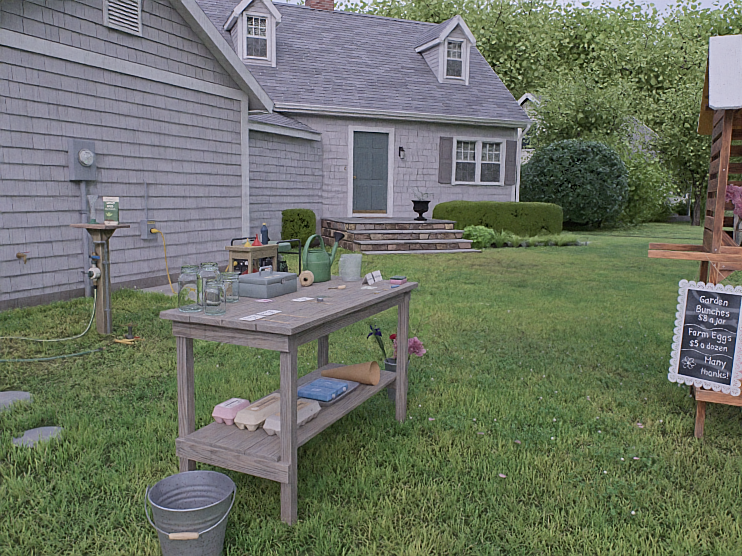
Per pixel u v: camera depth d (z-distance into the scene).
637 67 40.566
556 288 7.902
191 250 8.214
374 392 2.946
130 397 3.554
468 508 2.338
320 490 2.473
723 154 2.935
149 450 2.781
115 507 2.322
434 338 5.063
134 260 7.312
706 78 3.349
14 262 5.945
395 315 5.934
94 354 4.462
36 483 2.521
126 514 2.293
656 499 2.421
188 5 7.494
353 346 4.682
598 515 2.307
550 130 24.982
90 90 6.586
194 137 8.112
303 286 2.968
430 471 2.668
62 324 5.445
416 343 3.443
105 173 6.848
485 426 3.226
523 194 21.514
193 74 8.007
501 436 3.061
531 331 5.404
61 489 2.456
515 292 7.554
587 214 20.008
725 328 2.964
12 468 2.601
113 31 6.812
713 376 3.000
